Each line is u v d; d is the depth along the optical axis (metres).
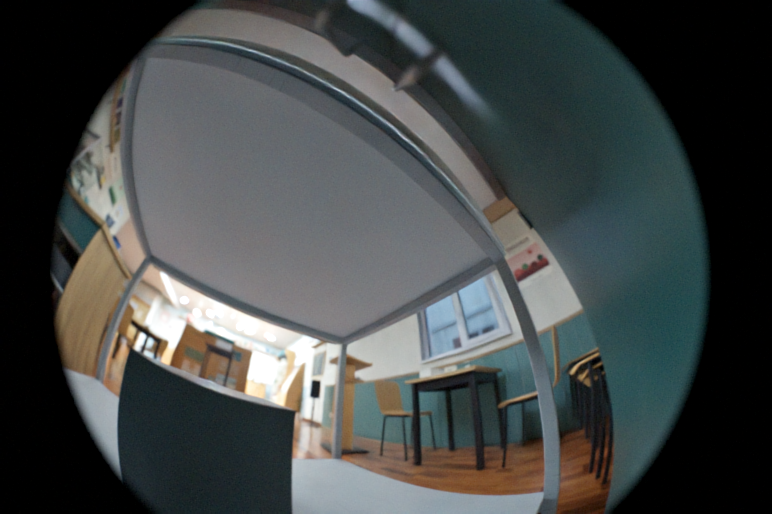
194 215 0.379
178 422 0.105
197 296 4.634
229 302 0.716
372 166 0.335
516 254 1.837
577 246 0.110
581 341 0.971
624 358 0.057
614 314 0.071
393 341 2.853
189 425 0.115
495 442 1.126
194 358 2.810
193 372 2.707
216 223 0.414
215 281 0.635
